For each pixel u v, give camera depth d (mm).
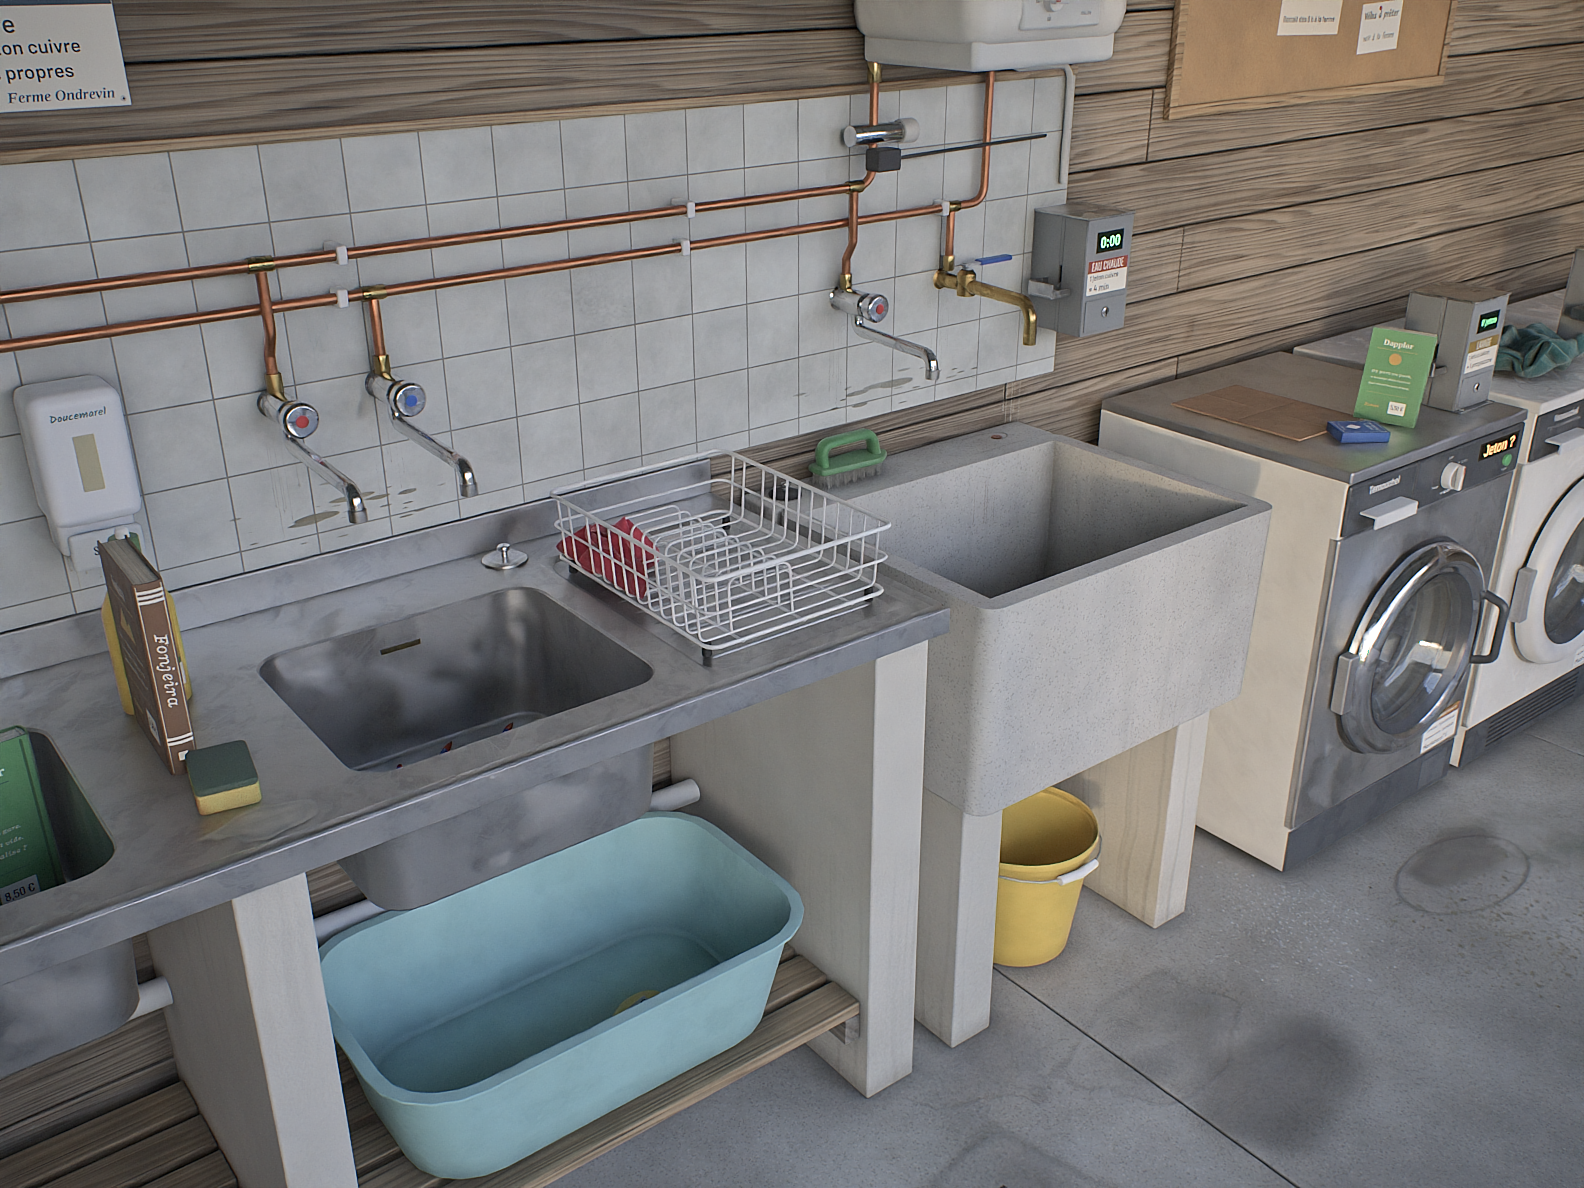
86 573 1871
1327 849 3000
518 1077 1909
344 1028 1963
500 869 1794
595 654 1994
